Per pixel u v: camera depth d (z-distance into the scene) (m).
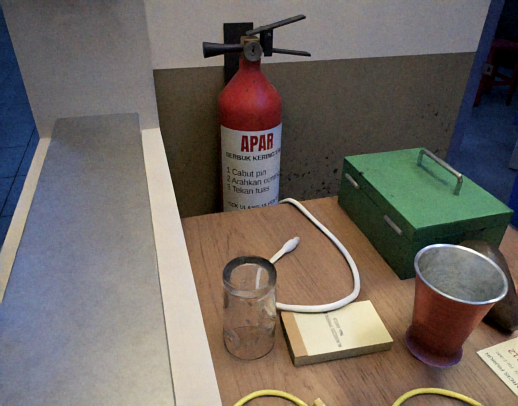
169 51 0.814
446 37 0.968
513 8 5.006
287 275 0.562
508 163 2.536
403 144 1.099
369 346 0.454
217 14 0.803
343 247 0.603
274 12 0.831
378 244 0.603
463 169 2.458
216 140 0.942
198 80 0.859
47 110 0.416
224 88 0.803
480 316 0.402
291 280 0.554
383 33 0.919
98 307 0.214
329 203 0.713
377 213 0.594
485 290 0.433
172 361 0.212
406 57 0.966
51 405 0.170
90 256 0.247
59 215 0.281
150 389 0.177
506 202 2.164
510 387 0.429
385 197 0.570
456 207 0.552
